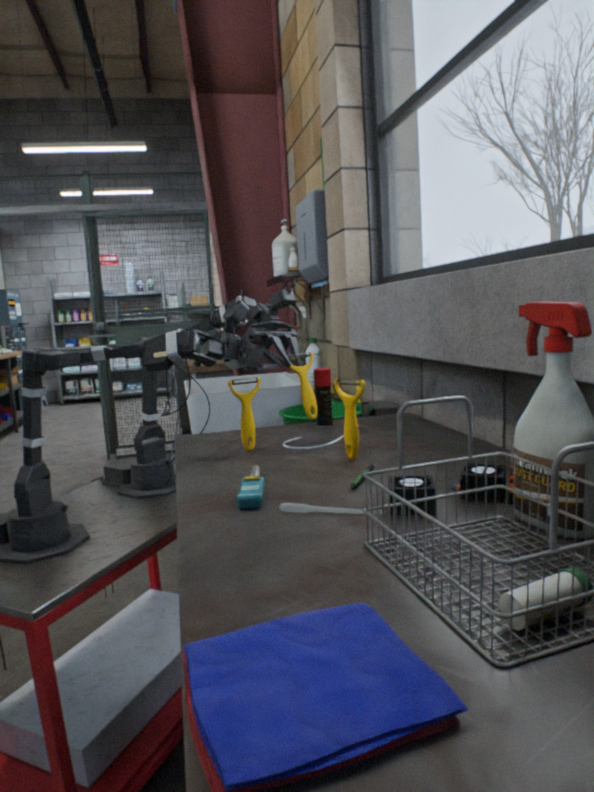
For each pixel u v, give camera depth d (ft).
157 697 4.456
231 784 1.013
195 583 1.917
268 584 1.883
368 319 5.500
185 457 3.735
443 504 2.553
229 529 2.404
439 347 4.068
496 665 1.363
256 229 10.000
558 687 1.265
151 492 4.984
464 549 2.060
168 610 5.496
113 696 4.206
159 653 4.763
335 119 5.923
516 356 3.142
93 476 13.656
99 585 3.487
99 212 14.303
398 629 1.564
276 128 9.839
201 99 9.483
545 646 1.429
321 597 1.774
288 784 1.045
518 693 1.258
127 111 26.758
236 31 9.456
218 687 1.278
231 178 9.781
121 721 4.033
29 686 4.353
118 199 27.216
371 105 5.878
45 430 20.350
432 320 4.139
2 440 18.882
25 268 26.661
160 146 27.324
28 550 3.755
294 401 7.289
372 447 3.714
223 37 9.421
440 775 1.042
